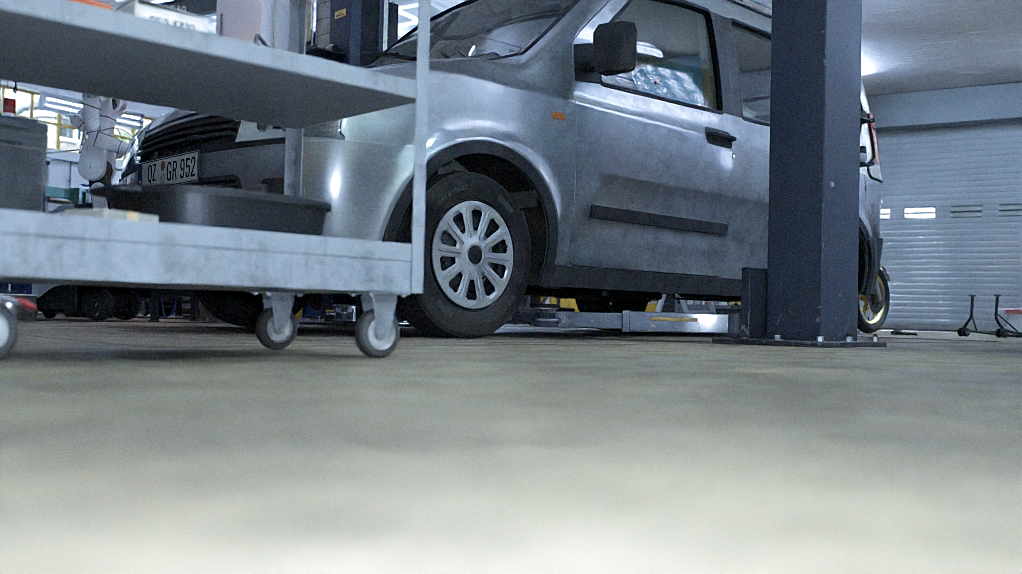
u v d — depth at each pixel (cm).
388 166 331.6
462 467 59.2
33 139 158.0
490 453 65.5
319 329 460.0
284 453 63.2
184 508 45.2
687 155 444.9
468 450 66.7
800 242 375.0
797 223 376.2
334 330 445.4
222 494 48.9
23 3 145.0
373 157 328.0
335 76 183.0
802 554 39.2
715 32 474.8
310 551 37.8
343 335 360.3
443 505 47.4
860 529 44.2
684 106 447.2
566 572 35.6
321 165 320.7
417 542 39.7
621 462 62.8
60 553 36.6
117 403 92.8
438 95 345.3
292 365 162.4
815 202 371.1
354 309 542.0
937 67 1177.1
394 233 334.5
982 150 1285.9
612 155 408.6
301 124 226.8
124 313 614.2
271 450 64.4
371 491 50.6
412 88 195.7
